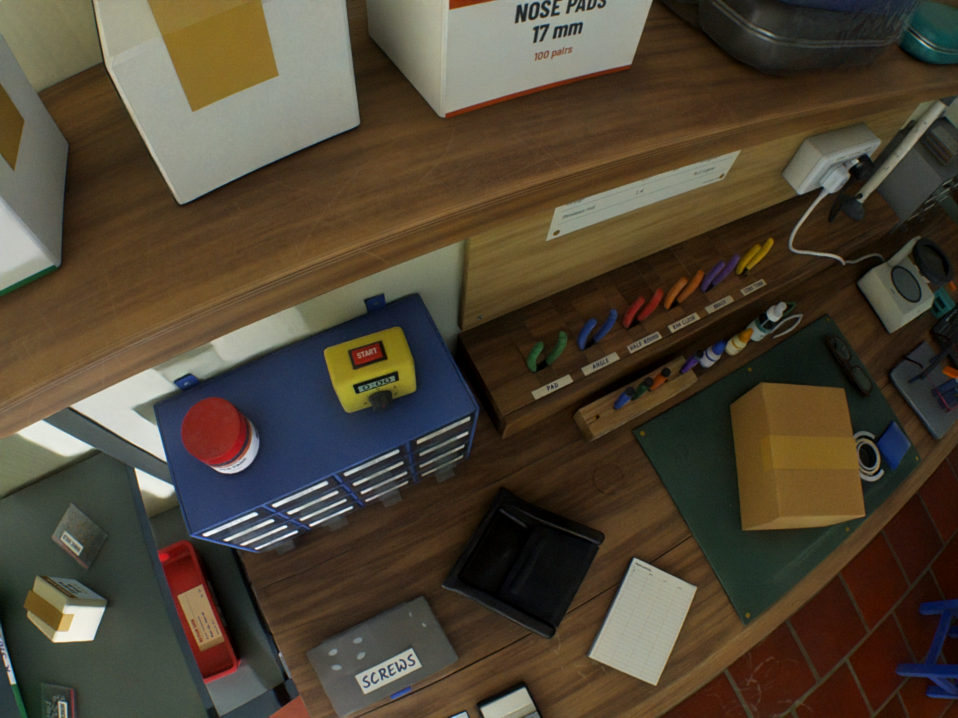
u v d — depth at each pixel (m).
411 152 0.187
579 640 0.634
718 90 0.222
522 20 0.168
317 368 0.538
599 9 0.179
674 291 0.718
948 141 0.828
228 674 0.660
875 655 1.310
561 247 0.629
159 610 0.454
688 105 0.214
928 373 0.763
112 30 0.119
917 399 0.803
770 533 0.701
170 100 0.134
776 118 0.219
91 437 0.455
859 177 0.724
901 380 0.818
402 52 0.195
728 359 0.828
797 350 0.840
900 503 0.733
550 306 0.762
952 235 1.040
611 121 0.203
